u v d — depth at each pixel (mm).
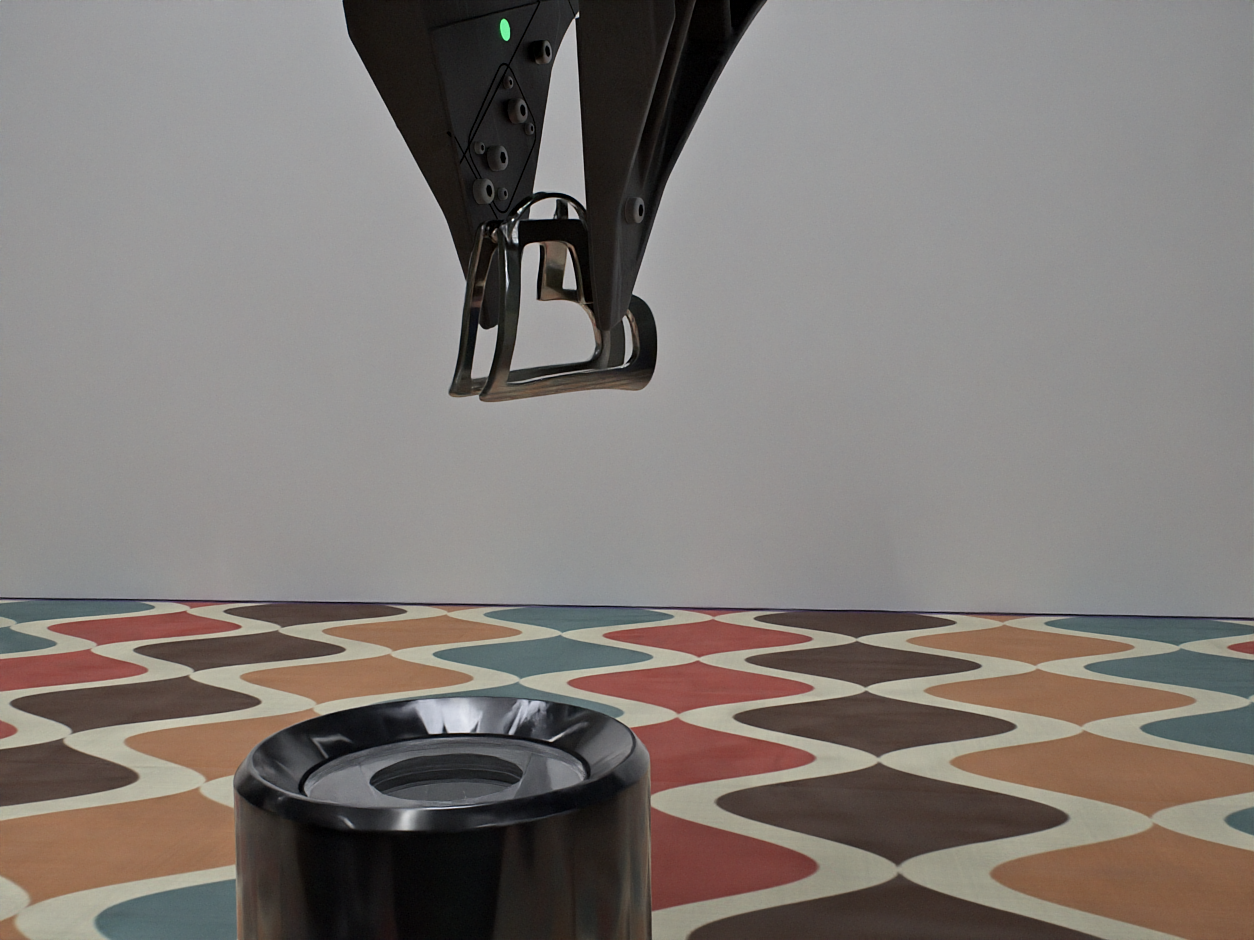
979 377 723
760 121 729
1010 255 716
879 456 734
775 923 332
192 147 775
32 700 564
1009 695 555
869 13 716
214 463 789
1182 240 704
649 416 750
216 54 769
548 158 747
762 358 739
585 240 318
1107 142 705
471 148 310
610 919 73
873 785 438
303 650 655
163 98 775
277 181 770
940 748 480
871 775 449
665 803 422
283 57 763
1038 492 724
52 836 400
